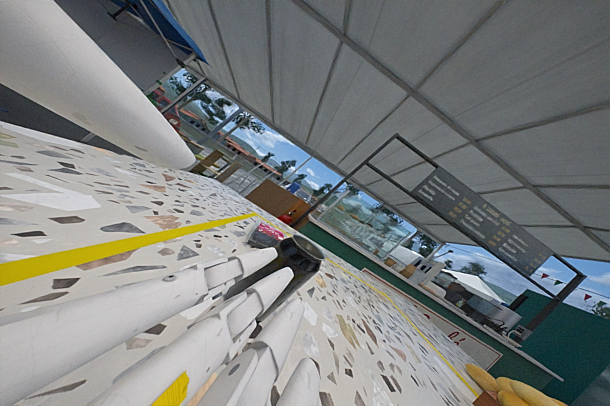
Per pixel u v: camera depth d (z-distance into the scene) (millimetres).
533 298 1737
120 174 213
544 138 1152
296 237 169
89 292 83
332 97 1979
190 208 244
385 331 255
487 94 1108
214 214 279
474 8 809
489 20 816
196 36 2319
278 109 2778
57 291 77
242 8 1632
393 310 394
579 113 901
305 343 137
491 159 1572
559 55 771
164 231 161
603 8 611
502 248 1365
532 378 1165
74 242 101
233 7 1673
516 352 1143
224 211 324
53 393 54
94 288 86
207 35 2192
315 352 134
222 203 366
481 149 1539
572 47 729
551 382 1302
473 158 1691
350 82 1693
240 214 371
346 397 114
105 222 129
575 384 1232
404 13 989
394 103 1644
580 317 1447
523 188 1657
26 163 136
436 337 402
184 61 1398
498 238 1357
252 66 2233
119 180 198
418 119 1647
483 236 1343
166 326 90
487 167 1688
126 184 199
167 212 196
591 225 1616
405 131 1841
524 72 898
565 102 916
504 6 750
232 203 418
